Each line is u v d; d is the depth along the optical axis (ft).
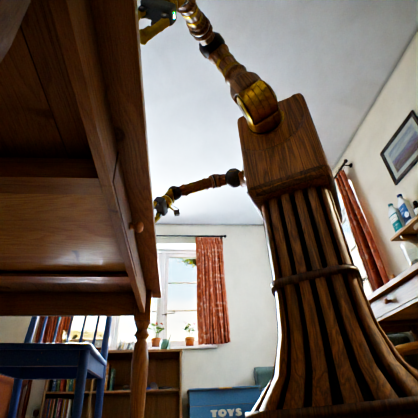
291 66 7.776
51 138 2.128
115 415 9.410
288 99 3.321
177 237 13.351
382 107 8.435
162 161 10.412
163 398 9.820
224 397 8.946
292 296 2.368
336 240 2.470
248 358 10.876
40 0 1.413
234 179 4.832
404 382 1.762
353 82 8.227
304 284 2.370
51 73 1.730
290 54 7.507
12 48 1.592
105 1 1.442
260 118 3.065
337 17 6.799
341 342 2.041
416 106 7.167
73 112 1.962
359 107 8.931
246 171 3.030
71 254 2.986
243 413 8.756
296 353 2.130
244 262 13.000
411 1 6.524
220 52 3.369
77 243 2.813
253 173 2.968
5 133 2.063
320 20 6.846
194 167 10.742
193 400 8.823
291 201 2.873
